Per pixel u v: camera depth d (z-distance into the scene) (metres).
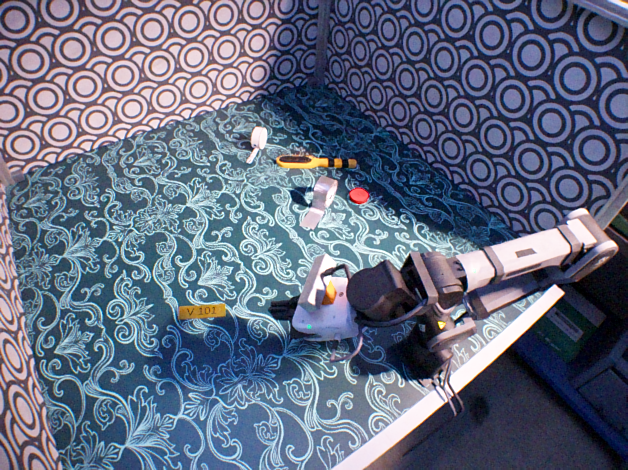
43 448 0.537
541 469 1.269
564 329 1.407
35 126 0.970
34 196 0.978
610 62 0.651
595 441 1.336
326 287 0.573
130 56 1.011
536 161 0.873
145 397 0.666
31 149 1.002
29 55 0.849
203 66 1.164
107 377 0.683
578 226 0.565
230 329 0.771
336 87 1.410
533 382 1.497
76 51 0.915
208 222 0.958
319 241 0.942
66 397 0.648
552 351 1.400
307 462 0.617
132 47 0.998
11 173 0.995
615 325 1.490
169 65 1.097
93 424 0.623
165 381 0.689
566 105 0.759
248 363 0.727
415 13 0.982
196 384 0.691
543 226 0.925
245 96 1.332
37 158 1.030
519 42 0.787
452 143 1.068
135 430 0.626
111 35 0.943
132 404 0.655
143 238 0.910
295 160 1.093
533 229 0.953
